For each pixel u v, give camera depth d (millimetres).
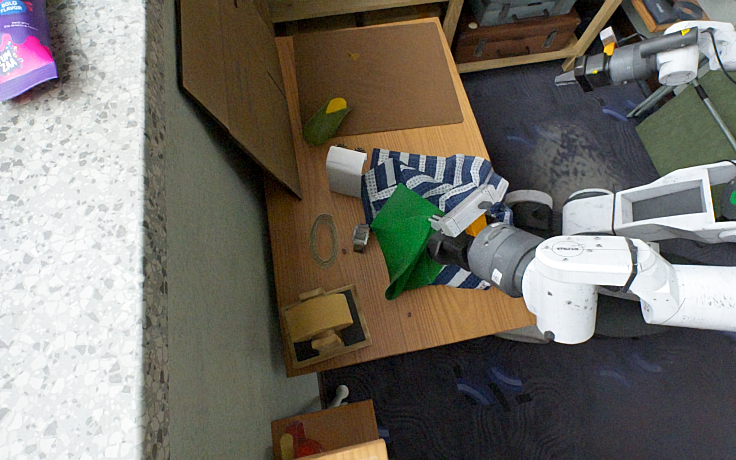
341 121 851
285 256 752
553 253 400
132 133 266
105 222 242
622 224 886
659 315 367
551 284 401
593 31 1673
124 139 264
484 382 1372
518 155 1723
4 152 258
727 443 1319
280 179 688
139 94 278
